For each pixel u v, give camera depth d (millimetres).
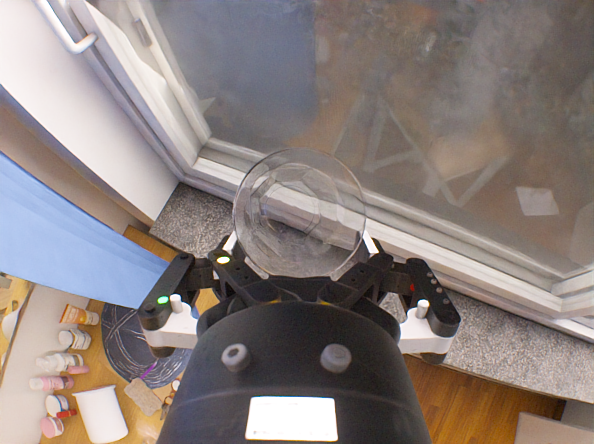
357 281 122
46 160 450
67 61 264
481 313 463
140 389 568
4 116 320
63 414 500
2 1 137
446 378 1178
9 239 135
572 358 393
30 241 158
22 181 186
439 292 120
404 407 51
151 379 582
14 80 204
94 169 389
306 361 55
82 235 254
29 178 198
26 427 459
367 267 134
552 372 392
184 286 133
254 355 58
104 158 402
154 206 574
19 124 358
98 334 645
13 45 181
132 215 784
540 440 787
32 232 164
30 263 149
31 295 486
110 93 357
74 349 628
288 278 137
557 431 710
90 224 290
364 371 56
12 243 137
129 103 372
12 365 432
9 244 133
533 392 1005
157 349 106
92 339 640
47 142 382
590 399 343
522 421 975
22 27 179
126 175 465
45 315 537
